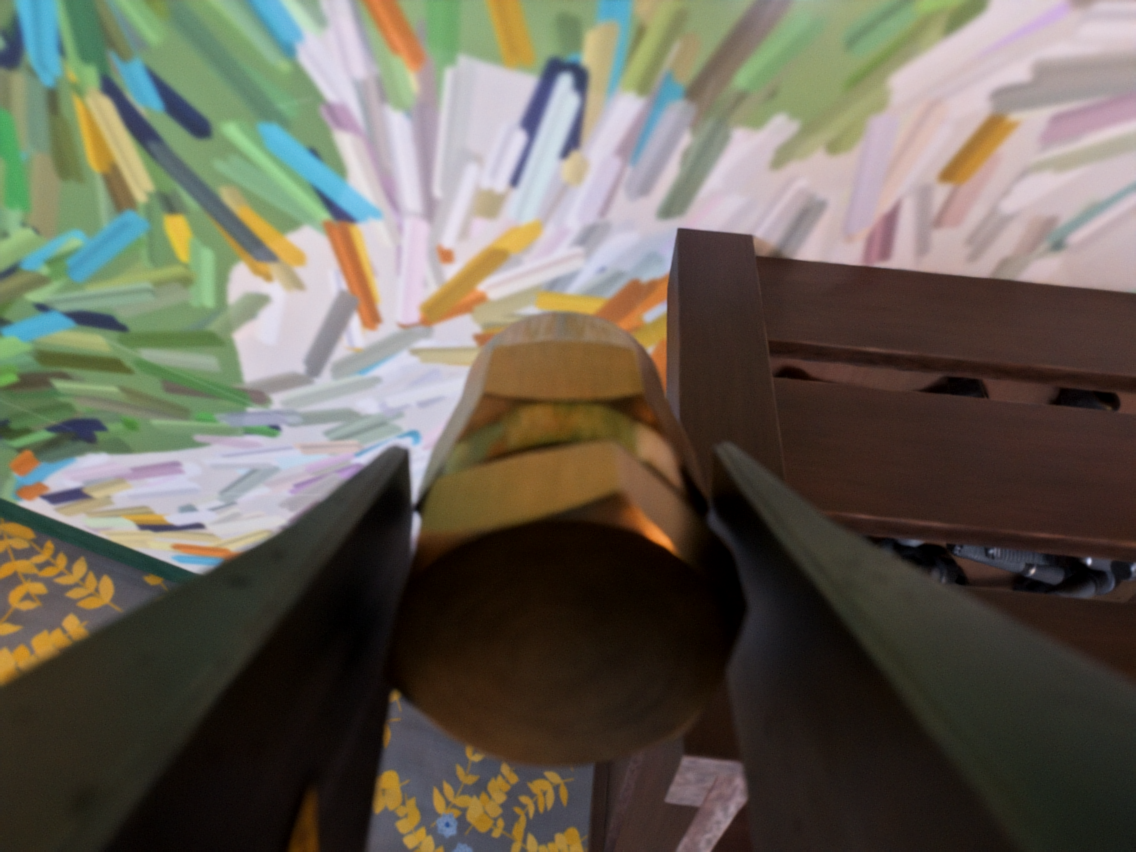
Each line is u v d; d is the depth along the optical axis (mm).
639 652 80
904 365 263
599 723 85
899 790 52
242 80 262
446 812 561
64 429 412
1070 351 265
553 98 258
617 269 306
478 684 82
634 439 90
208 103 270
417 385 364
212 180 292
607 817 466
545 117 263
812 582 67
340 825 76
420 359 352
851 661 60
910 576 67
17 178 299
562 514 72
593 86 254
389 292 325
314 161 283
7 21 255
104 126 279
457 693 83
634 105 257
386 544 90
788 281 284
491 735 86
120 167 291
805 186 273
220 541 481
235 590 63
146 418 399
